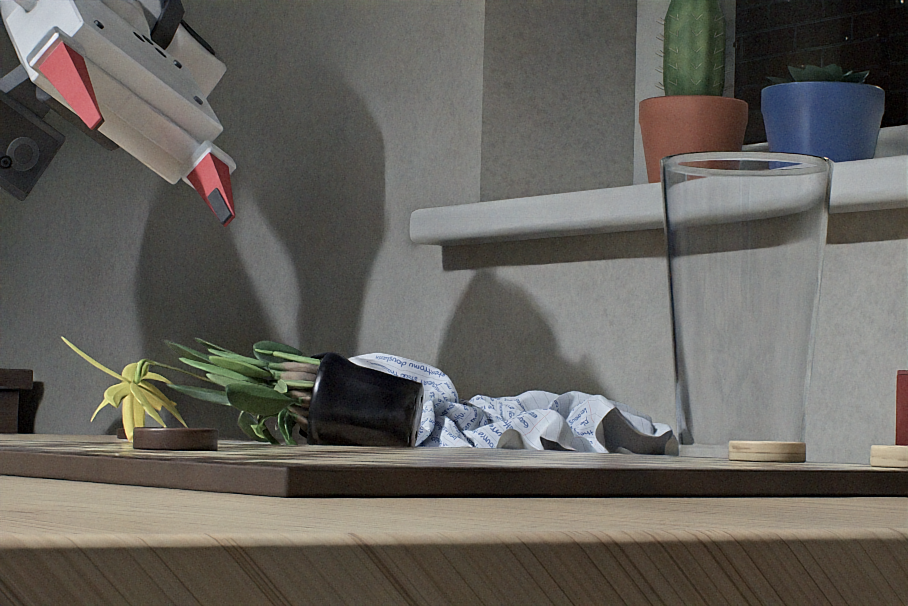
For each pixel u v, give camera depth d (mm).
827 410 1497
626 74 1928
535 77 1876
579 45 1902
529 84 1873
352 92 2018
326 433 959
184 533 392
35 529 391
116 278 2400
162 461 612
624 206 1613
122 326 2382
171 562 387
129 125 1248
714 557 451
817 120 1554
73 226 2497
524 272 1788
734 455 800
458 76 1879
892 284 1453
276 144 2128
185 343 2262
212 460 597
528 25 1874
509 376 1798
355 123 2011
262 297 2136
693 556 448
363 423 956
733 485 656
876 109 1566
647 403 1653
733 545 454
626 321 1678
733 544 454
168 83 1252
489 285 1827
